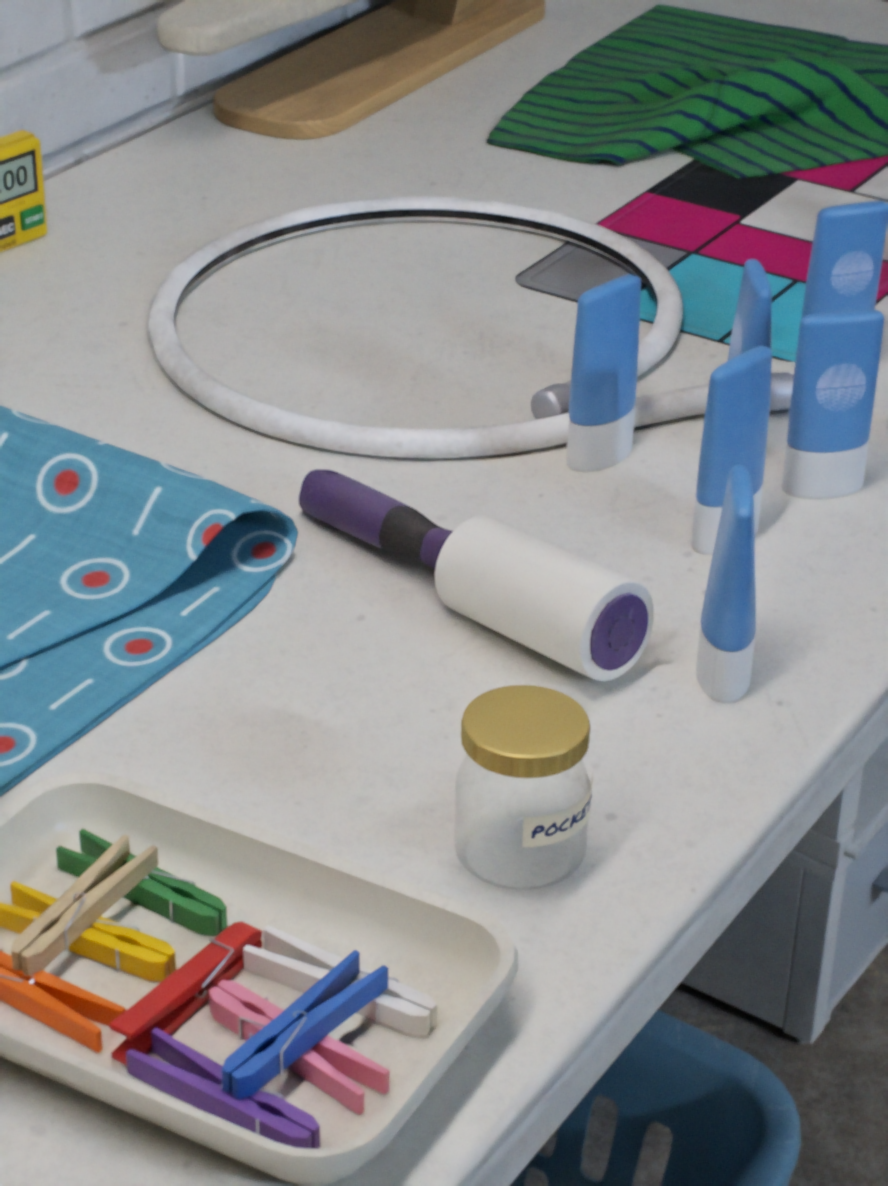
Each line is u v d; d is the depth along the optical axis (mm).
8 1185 847
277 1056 871
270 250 1558
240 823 982
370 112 1772
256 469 1303
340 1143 862
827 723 1104
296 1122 856
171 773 1061
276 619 1172
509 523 1258
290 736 1087
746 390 1196
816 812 1097
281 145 1720
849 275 1381
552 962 956
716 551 1098
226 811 1038
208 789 1051
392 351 1433
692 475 1307
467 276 1529
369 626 1168
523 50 1909
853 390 1258
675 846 1022
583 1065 931
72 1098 885
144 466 1211
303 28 1910
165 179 1660
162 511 1192
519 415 1364
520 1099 890
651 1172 1859
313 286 1511
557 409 1338
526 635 1123
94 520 1205
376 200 1592
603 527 1256
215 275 1523
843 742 1100
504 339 1450
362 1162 830
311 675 1130
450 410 1368
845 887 1920
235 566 1201
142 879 973
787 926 1927
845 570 1223
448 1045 870
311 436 1316
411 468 1307
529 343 1446
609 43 1919
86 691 1104
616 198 1646
